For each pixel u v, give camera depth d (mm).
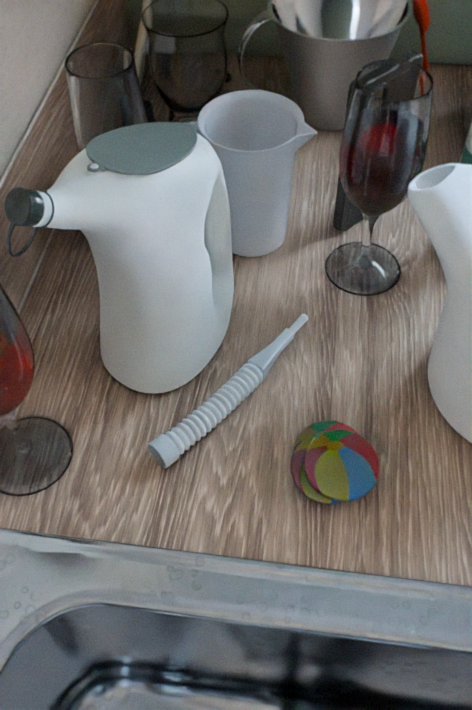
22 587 498
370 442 565
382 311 651
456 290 489
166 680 583
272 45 921
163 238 481
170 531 523
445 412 567
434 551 508
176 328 549
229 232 599
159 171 455
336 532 519
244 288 673
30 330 648
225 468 554
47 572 504
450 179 504
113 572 503
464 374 517
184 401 594
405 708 559
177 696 583
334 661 510
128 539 520
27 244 435
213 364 618
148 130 494
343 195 677
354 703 565
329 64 734
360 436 542
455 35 878
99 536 522
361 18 810
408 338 630
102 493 543
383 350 622
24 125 686
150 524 527
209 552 512
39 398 600
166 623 503
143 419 584
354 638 476
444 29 874
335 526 522
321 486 521
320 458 532
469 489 537
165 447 541
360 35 819
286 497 537
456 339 509
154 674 582
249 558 508
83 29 808
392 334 633
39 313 660
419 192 509
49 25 724
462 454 556
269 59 927
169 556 506
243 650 520
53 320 655
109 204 442
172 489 544
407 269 683
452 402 550
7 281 633
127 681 588
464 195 495
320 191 759
